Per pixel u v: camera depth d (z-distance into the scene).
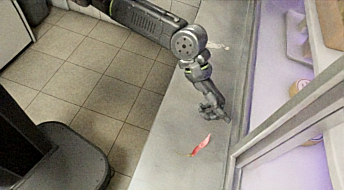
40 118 1.288
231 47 0.810
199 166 0.535
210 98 0.483
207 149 0.564
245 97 0.646
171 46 0.454
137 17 0.462
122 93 1.481
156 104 1.476
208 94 0.483
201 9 0.917
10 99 0.617
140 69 1.627
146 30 0.468
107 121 1.348
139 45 1.768
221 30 0.858
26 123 0.720
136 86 1.533
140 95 1.496
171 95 0.642
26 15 1.596
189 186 0.504
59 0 1.803
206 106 0.548
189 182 0.510
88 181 0.915
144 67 1.645
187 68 0.476
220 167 0.542
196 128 0.593
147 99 1.487
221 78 0.713
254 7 0.968
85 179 0.918
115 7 0.468
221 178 0.523
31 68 1.475
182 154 0.545
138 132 1.340
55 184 0.887
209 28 0.853
